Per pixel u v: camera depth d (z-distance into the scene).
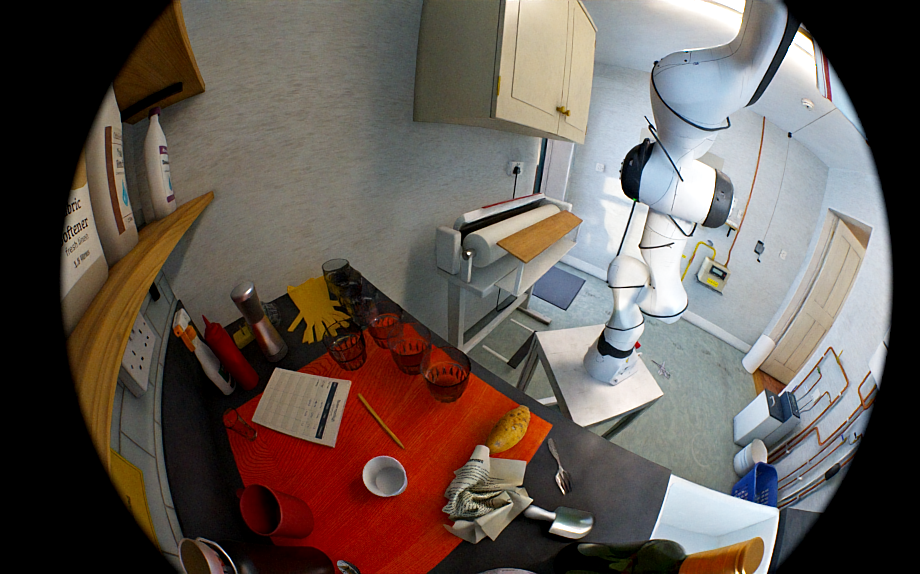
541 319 1.933
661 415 1.161
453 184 1.072
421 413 0.394
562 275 2.612
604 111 1.795
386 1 0.364
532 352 0.874
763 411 0.636
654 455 0.931
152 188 0.120
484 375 0.481
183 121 0.158
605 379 0.661
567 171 2.252
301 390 0.374
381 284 0.980
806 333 0.727
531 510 0.234
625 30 0.782
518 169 1.347
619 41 0.967
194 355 0.297
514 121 0.626
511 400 0.432
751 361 1.277
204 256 0.359
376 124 0.645
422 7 0.455
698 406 1.150
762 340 1.180
